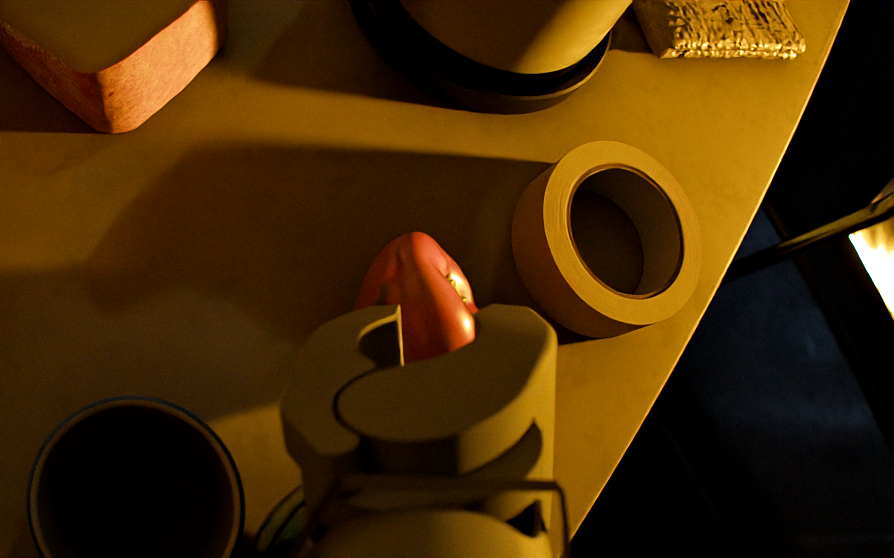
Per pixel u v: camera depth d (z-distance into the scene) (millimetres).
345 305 391
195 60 374
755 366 1309
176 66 361
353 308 365
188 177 377
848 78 2057
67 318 339
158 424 308
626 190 450
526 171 450
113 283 351
